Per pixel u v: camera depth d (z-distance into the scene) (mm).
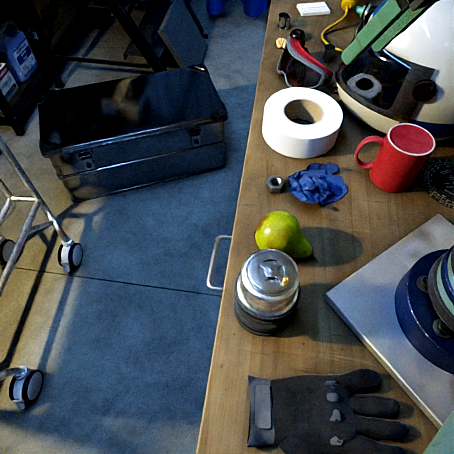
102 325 1458
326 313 557
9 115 1929
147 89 1733
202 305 1510
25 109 2171
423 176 712
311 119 785
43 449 1223
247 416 478
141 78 1780
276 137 718
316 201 653
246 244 623
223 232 1710
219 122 1677
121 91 1722
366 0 1102
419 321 486
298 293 499
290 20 1032
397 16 367
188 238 1689
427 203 677
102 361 1382
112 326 1456
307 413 461
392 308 543
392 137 634
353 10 1068
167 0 2411
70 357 1388
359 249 620
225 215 1764
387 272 576
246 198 677
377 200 679
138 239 1682
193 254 1642
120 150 1627
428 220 635
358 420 461
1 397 1308
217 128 1702
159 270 1596
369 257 612
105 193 1811
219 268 1605
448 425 174
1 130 2069
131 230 1709
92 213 1759
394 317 536
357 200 678
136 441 1239
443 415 465
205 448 457
